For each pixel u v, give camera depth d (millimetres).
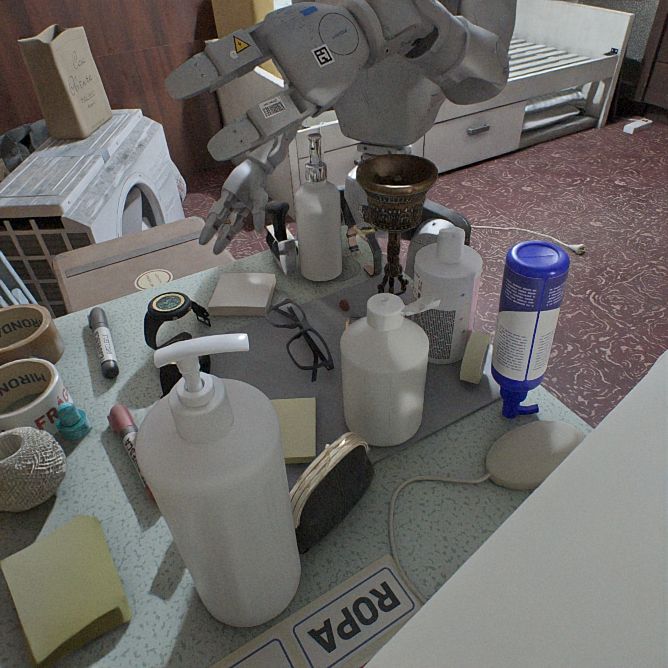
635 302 1875
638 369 1631
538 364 487
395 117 828
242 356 642
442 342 594
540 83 2668
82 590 420
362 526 475
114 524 486
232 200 950
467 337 604
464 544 459
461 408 568
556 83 2722
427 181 567
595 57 2953
